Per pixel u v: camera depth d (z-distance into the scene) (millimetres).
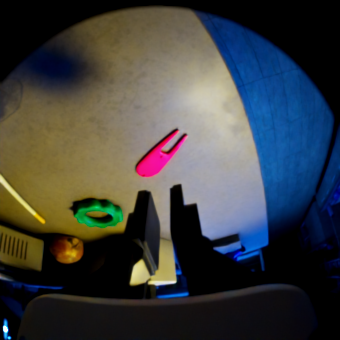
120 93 128
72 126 150
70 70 98
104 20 65
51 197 254
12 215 290
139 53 96
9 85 85
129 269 70
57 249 376
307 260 4751
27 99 107
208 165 225
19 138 143
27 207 257
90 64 98
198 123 165
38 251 370
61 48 77
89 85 115
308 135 1180
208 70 111
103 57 95
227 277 62
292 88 789
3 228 301
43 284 671
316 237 2526
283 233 4467
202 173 240
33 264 345
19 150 157
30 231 371
